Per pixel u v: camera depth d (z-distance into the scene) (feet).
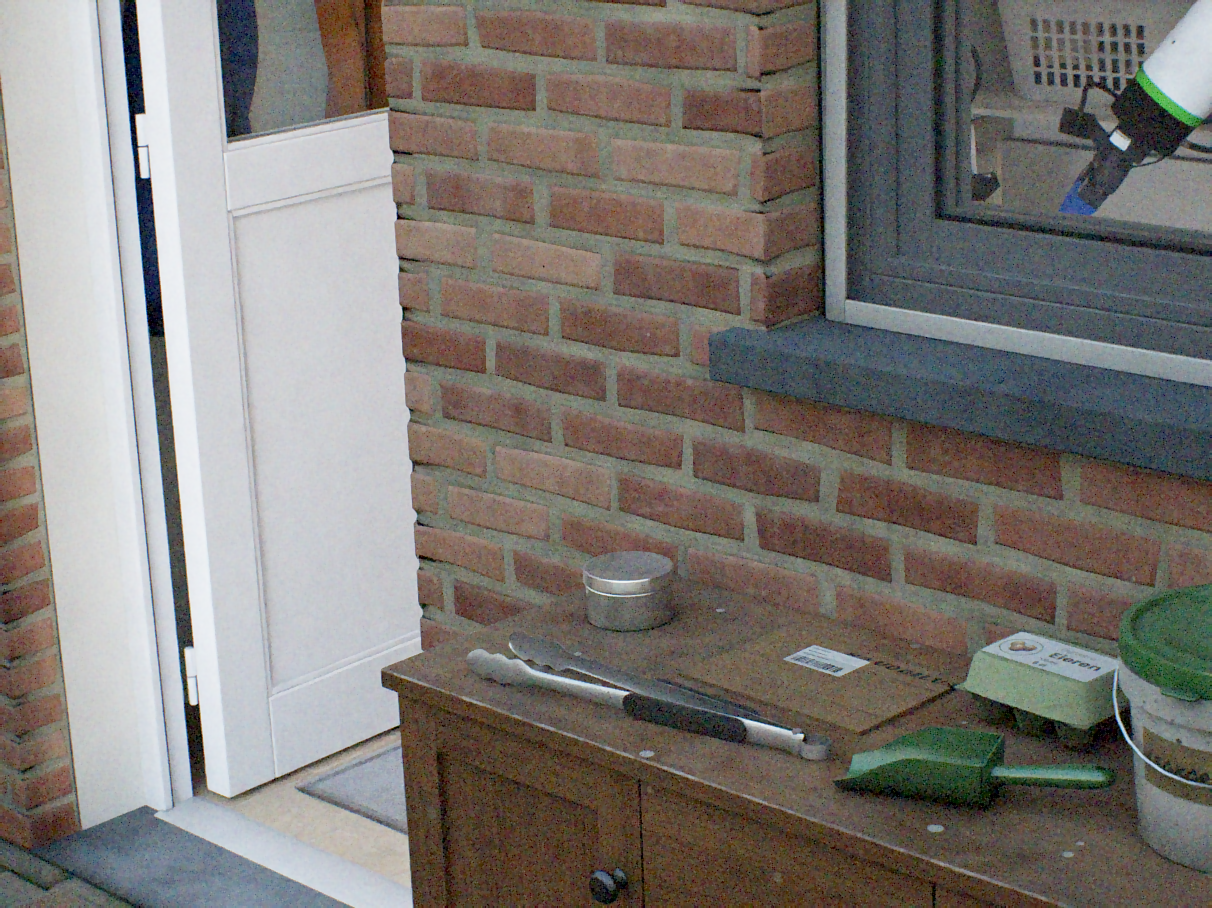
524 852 8.081
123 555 13.073
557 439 9.376
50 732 12.990
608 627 8.535
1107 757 7.338
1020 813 6.995
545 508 9.517
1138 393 7.575
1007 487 7.925
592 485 9.289
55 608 12.891
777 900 7.260
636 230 8.820
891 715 7.686
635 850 7.652
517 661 8.031
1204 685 6.361
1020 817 6.970
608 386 9.117
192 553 13.143
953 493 8.097
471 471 9.760
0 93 12.115
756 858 7.281
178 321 12.738
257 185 12.904
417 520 10.085
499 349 9.468
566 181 9.023
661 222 8.735
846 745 7.512
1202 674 6.357
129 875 12.683
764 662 8.160
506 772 8.007
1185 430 7.236
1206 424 7.225
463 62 9.256
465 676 8.185
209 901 12.368
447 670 8.243
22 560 12.656
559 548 9.519
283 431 13.393
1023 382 7.750
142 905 12.350
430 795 8.321
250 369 13.146
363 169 13.441
